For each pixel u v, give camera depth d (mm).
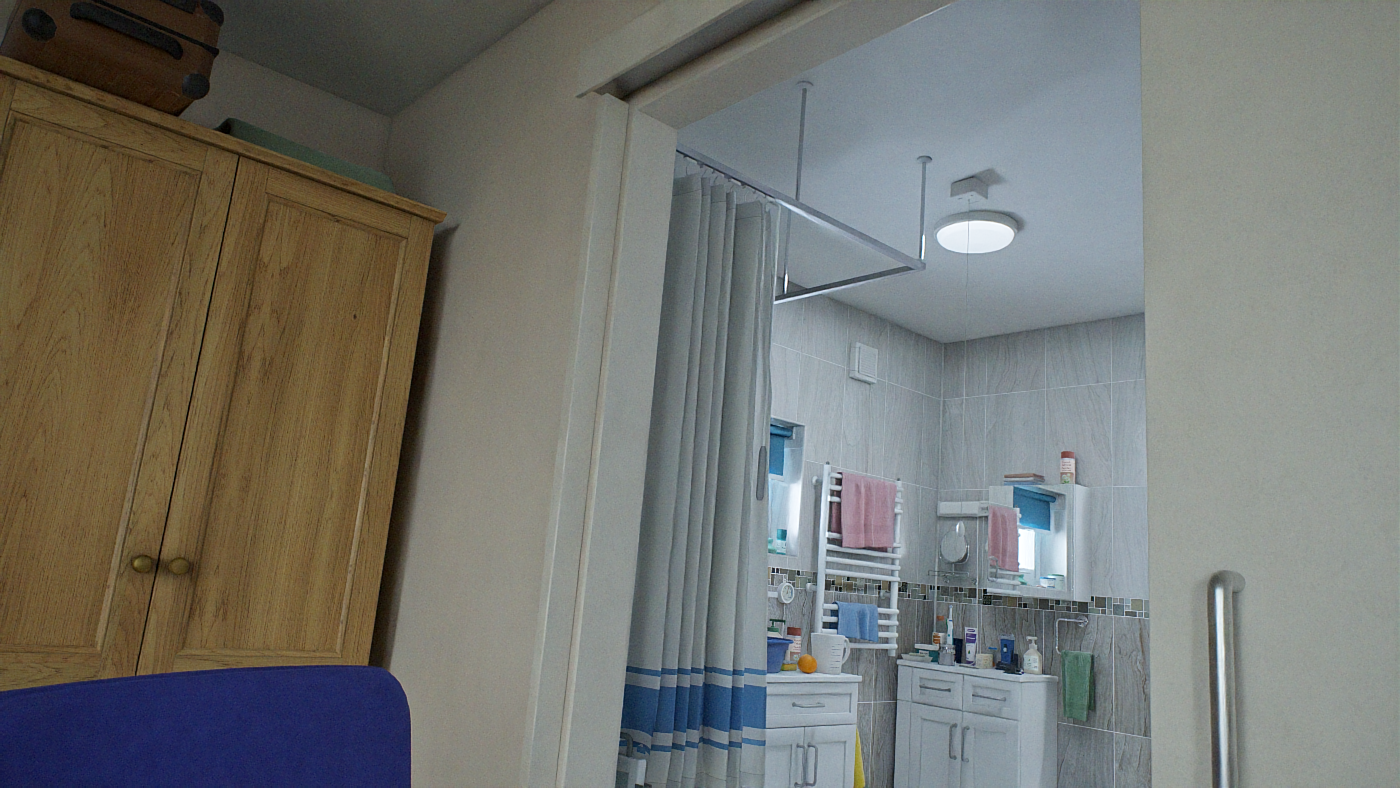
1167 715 851
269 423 1954
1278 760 781
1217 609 797
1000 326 4369
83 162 1774
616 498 1695
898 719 4131
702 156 2153
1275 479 825
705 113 1809
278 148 2070
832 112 2574
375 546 2072
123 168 1818
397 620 2136
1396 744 726
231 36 2452
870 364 4252
